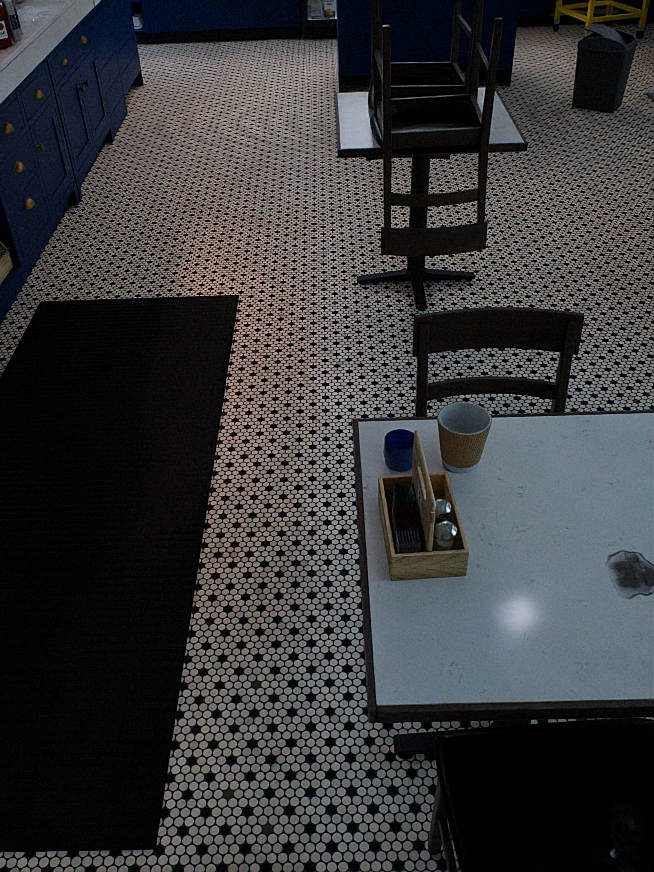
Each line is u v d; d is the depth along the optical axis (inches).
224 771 74.48
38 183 152.98
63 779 74.20
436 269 144.23
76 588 91.86
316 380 122.19
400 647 49.54
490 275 145.55
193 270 151.19
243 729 77.70
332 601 89.36
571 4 272.46
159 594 90.74
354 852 68.46
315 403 117.72
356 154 116.28
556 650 48.97
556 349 76.76
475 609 51.58
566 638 49.61
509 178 179.63
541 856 50.65
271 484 104.54
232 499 102.63
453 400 117.07
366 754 75.26
